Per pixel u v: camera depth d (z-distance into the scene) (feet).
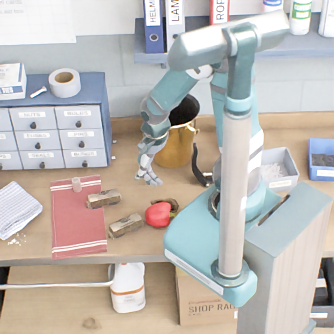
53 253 7.293
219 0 6.622
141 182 8.023
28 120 7.658
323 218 5.350
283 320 5.821
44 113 7.588
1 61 7.962
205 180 7.901
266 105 8.460
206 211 5.548
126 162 8.276
